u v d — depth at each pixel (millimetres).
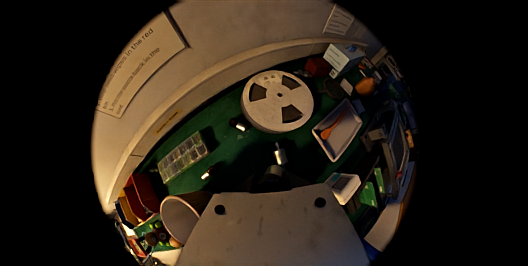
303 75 257
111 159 115
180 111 195
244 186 98
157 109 161
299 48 202
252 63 196
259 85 234
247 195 61
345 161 241
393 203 246
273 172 110
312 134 252
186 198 135
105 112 55
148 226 207
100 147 68
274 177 100
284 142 250
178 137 254
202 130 256
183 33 77
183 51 107
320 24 142
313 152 246
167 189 233
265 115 222
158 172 240
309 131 253
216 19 83
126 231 208
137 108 122
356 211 215
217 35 115
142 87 102
